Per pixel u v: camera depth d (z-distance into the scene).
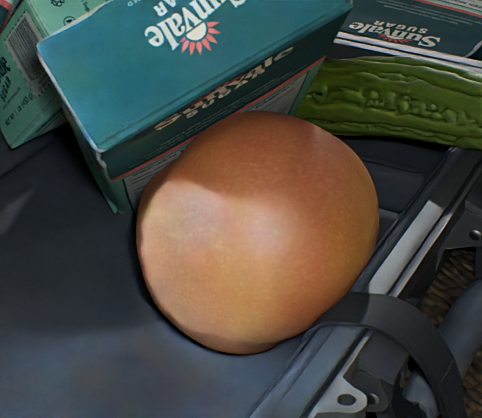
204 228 0.363
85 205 0.510
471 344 0.414
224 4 0.341
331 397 0.335
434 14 0.630
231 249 0.360
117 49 0.337
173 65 0.338
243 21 0.341
